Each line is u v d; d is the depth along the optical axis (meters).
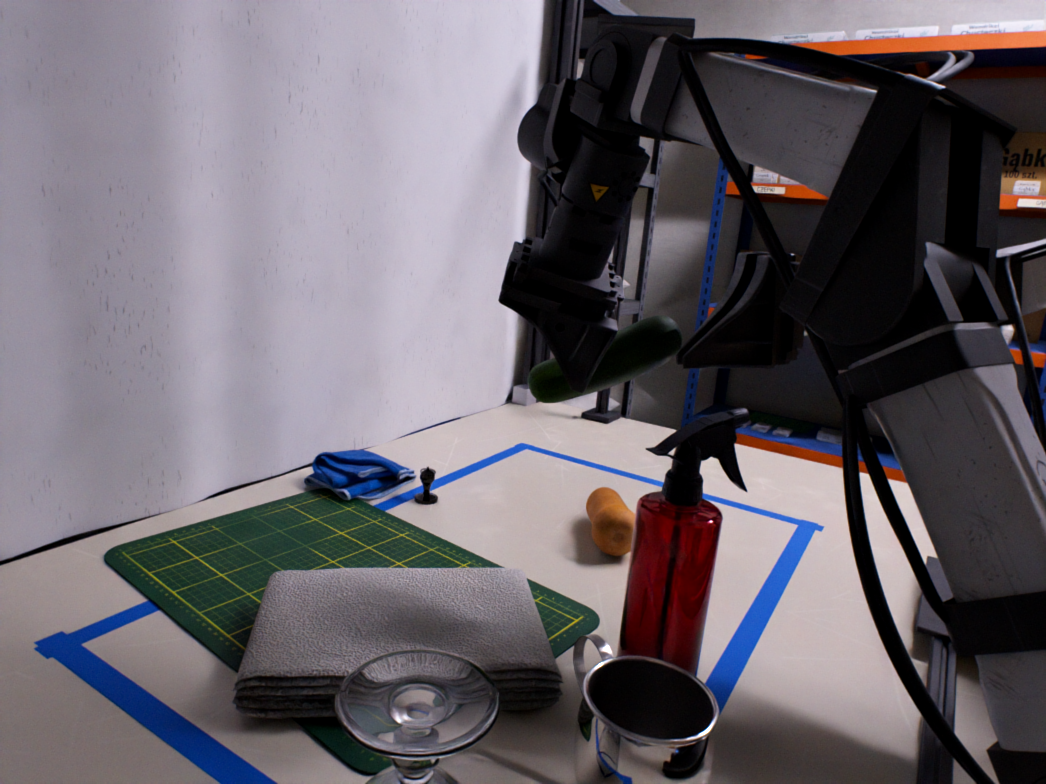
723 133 0.441
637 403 3.145
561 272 0.580
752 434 2.495
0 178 0.650
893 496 0.363
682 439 0.528
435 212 1.179
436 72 1.114
